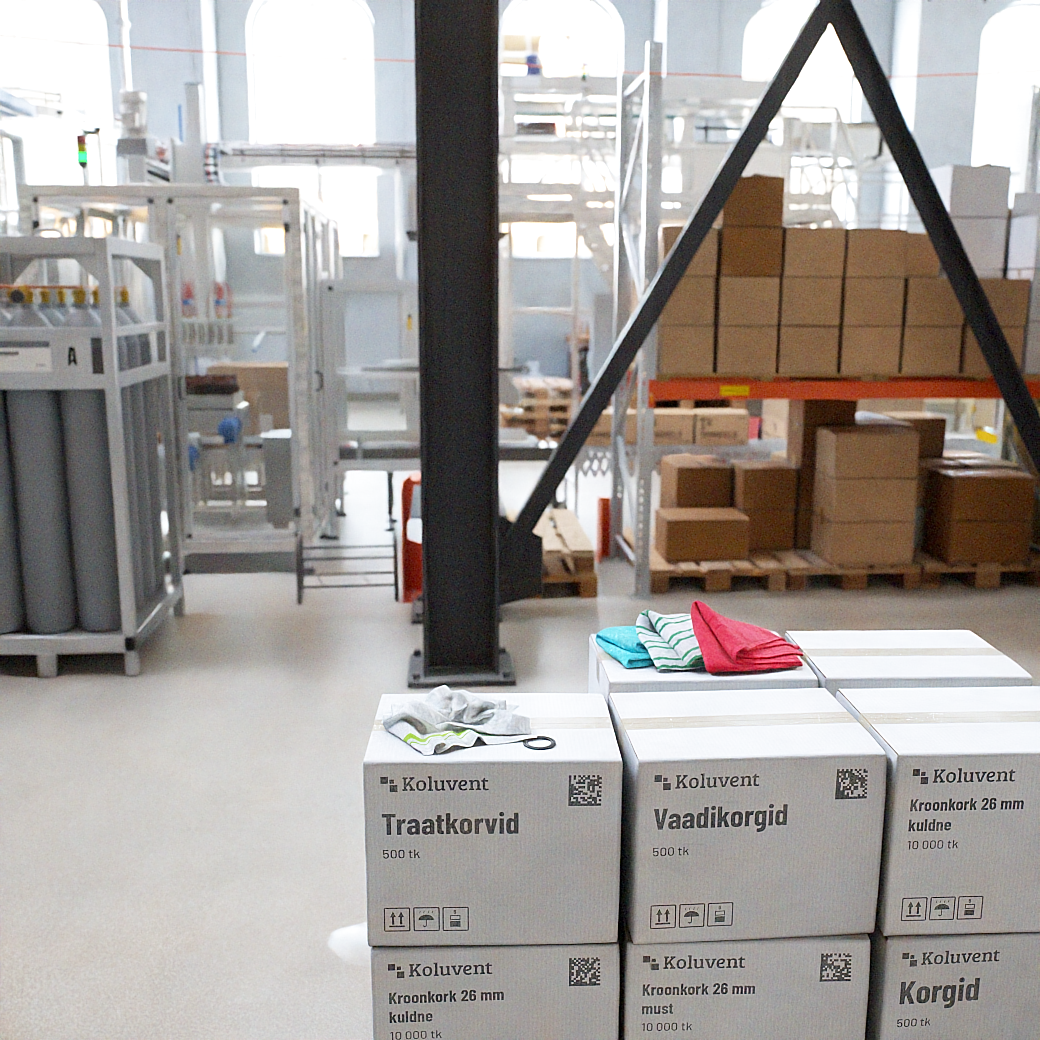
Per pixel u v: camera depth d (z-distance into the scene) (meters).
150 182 6.454
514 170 14.530
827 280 6.008
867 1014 1.766
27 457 4.821
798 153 12.381
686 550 6.571
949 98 16.613
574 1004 1.693
